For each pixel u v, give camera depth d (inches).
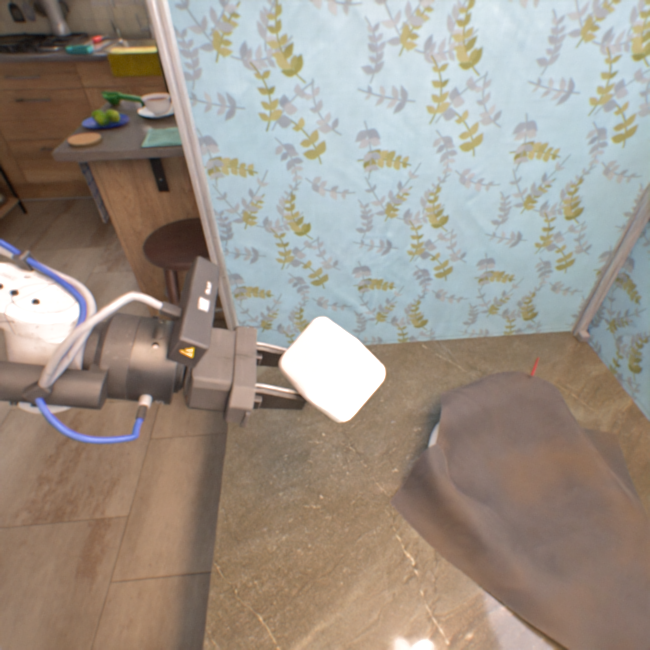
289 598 22.99
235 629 22.01
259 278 31.49
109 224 112.05
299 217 28.36
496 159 26.79
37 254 101.52
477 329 37.16
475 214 29.34
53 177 116.94
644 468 28.30
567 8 21.75
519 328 37.52
